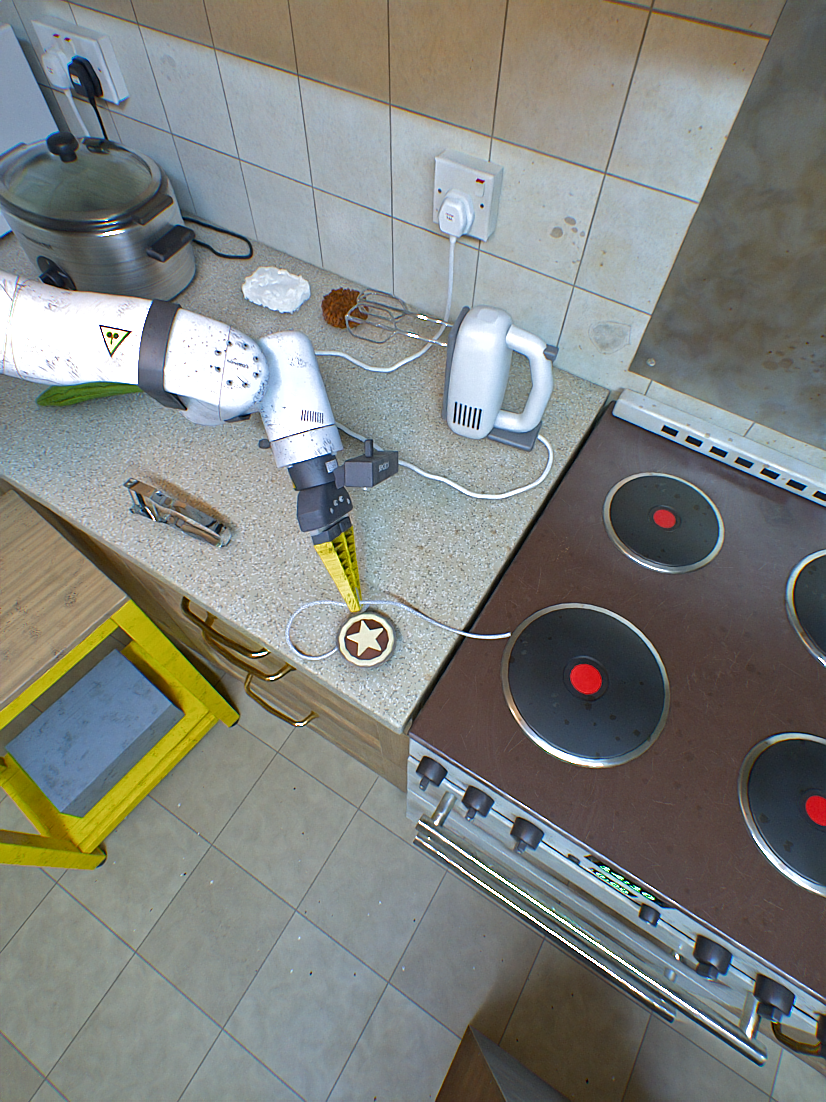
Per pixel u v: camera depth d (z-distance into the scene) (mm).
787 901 589
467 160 765
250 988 1284
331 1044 1238
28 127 1042
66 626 893
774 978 601
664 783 643
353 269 1034
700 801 635
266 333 983
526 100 688
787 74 550
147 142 1075
